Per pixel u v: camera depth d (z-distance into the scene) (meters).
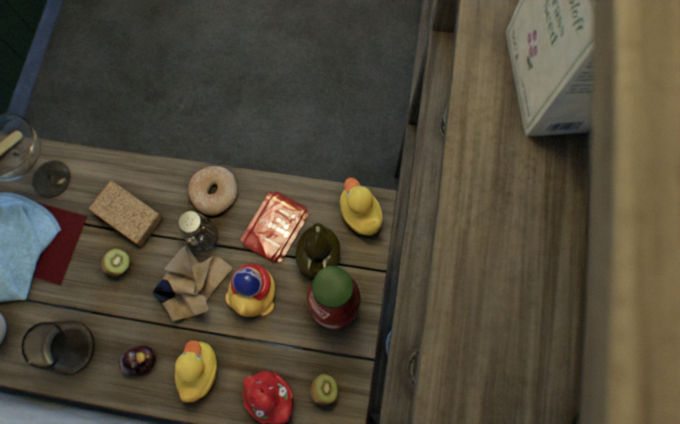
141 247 0.961
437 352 0.511
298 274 0.946
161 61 1.998
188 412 0.885
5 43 1.851
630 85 0.164
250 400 0.815
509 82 0.586
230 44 2.014
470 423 0.494
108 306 0.933
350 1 2.060
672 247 0.150
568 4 0.443
